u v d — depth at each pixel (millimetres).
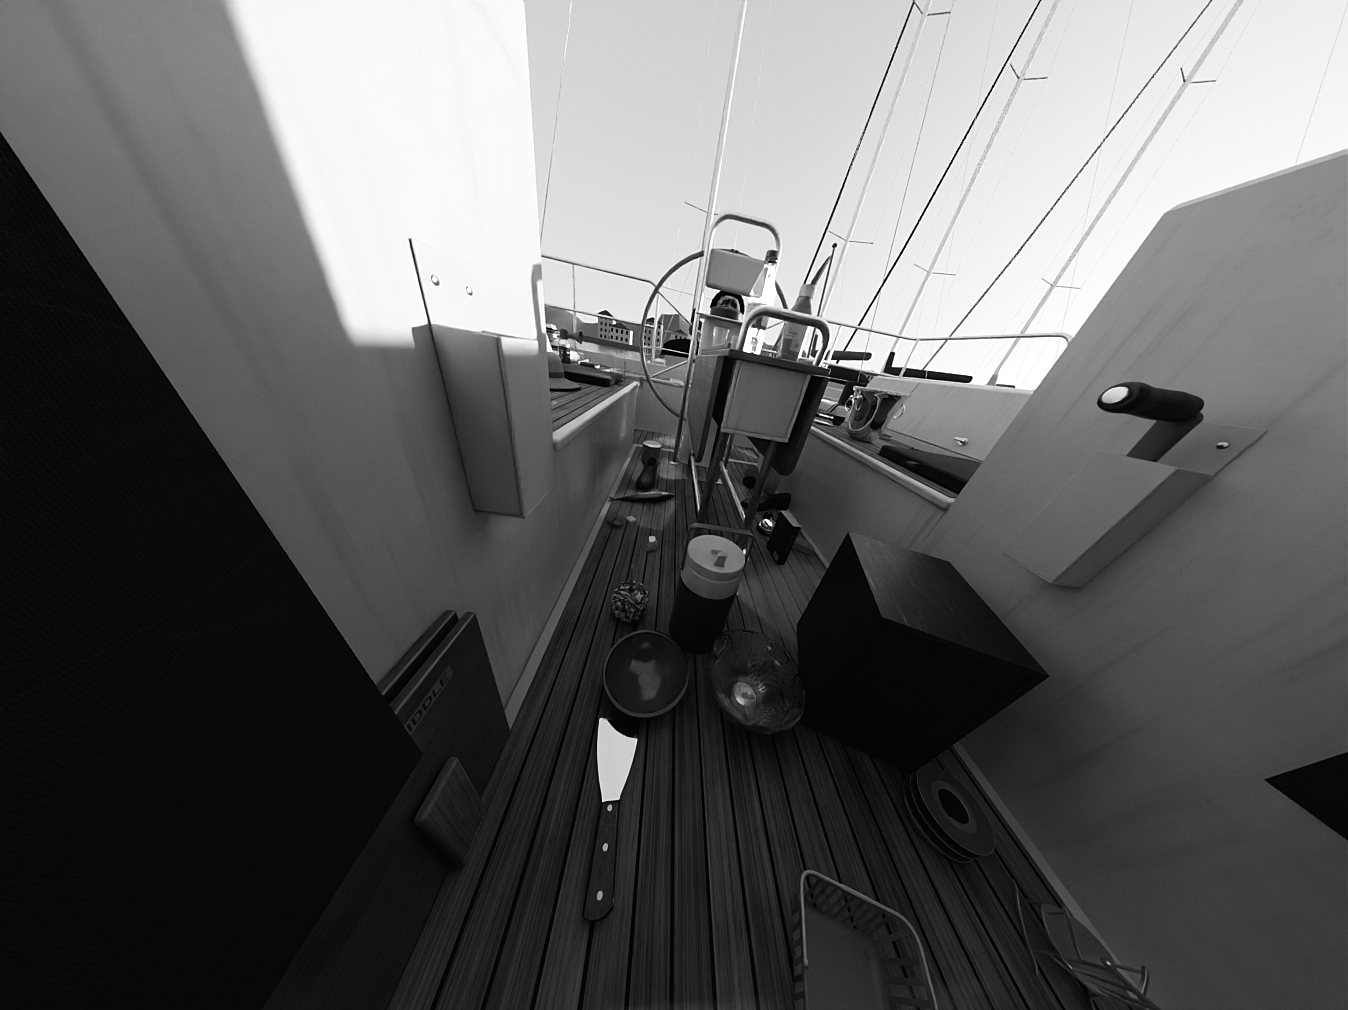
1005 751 529
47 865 62
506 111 318
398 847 257
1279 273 342
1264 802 312
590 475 921
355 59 179
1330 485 301
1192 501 378
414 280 237
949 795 463
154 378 71
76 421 62
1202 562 365
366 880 228
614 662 583
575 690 555
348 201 185
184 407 76
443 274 261
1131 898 383
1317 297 320
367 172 193
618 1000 300
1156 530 402
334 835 130
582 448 790
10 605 57
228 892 94
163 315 124
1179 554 382
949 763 558
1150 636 395
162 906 80
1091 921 412
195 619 81
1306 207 332
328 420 190
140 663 72
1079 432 489
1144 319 437
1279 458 328
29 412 57
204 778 85
